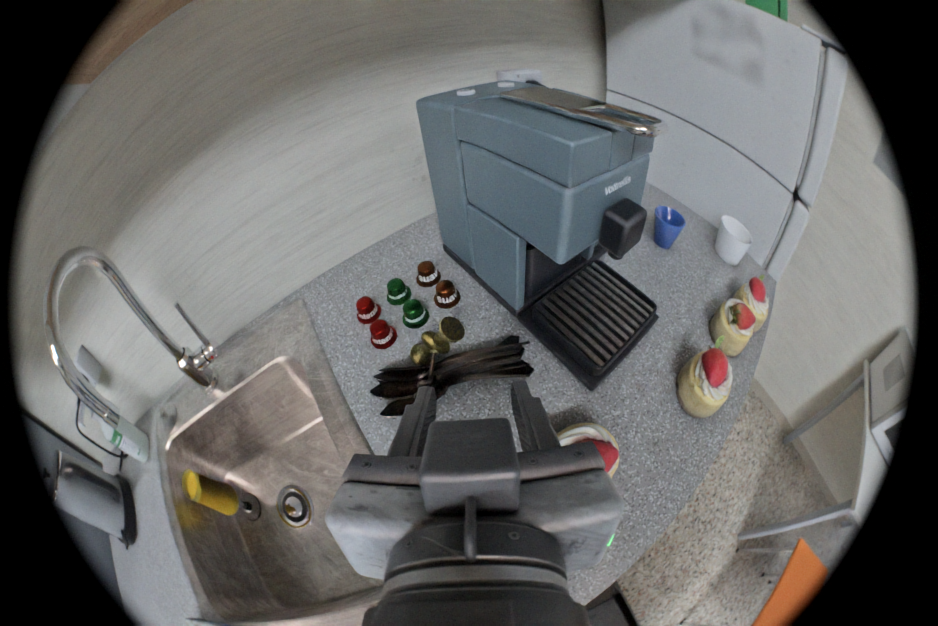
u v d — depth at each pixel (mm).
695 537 647
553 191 214
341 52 296
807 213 241
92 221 131
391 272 474
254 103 269
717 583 404
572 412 305
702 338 328
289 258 458
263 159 333
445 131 287
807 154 180
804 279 551
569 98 225
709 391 240
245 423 402
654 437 266
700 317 349
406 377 335
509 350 311
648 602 511
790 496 467
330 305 446
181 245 303
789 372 714
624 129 169
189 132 220
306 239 460
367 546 82
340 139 393
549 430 154
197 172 267
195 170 262
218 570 191
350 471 112
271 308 461
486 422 113
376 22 286
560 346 346
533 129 193
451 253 458
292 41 238
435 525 81
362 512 87
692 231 467
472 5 328
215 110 232
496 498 84
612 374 325
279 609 216
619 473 251
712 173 454
